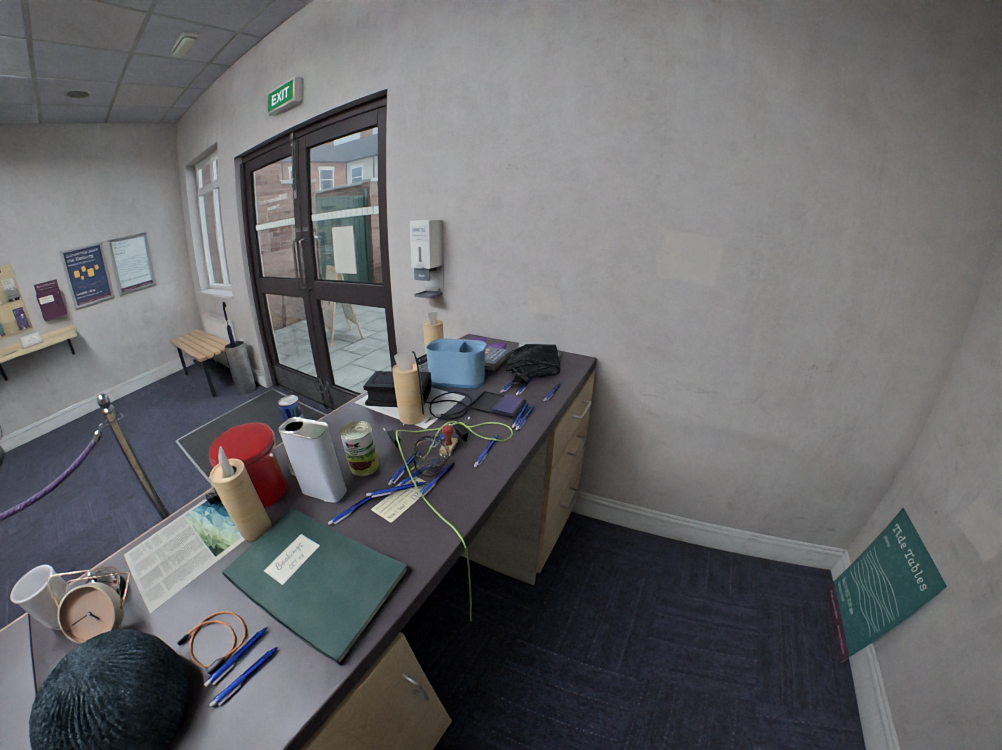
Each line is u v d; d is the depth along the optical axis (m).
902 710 0.517
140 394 2.727
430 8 1.131
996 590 0.412
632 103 1.040
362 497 0.732
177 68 1.508
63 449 1.729
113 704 0.178
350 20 1.288
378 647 0.439
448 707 0.921
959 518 0.618
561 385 1.247
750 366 1.222
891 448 1.007
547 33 1.028
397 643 0.478
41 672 0.205
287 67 1.571
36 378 1.757
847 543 1.221
